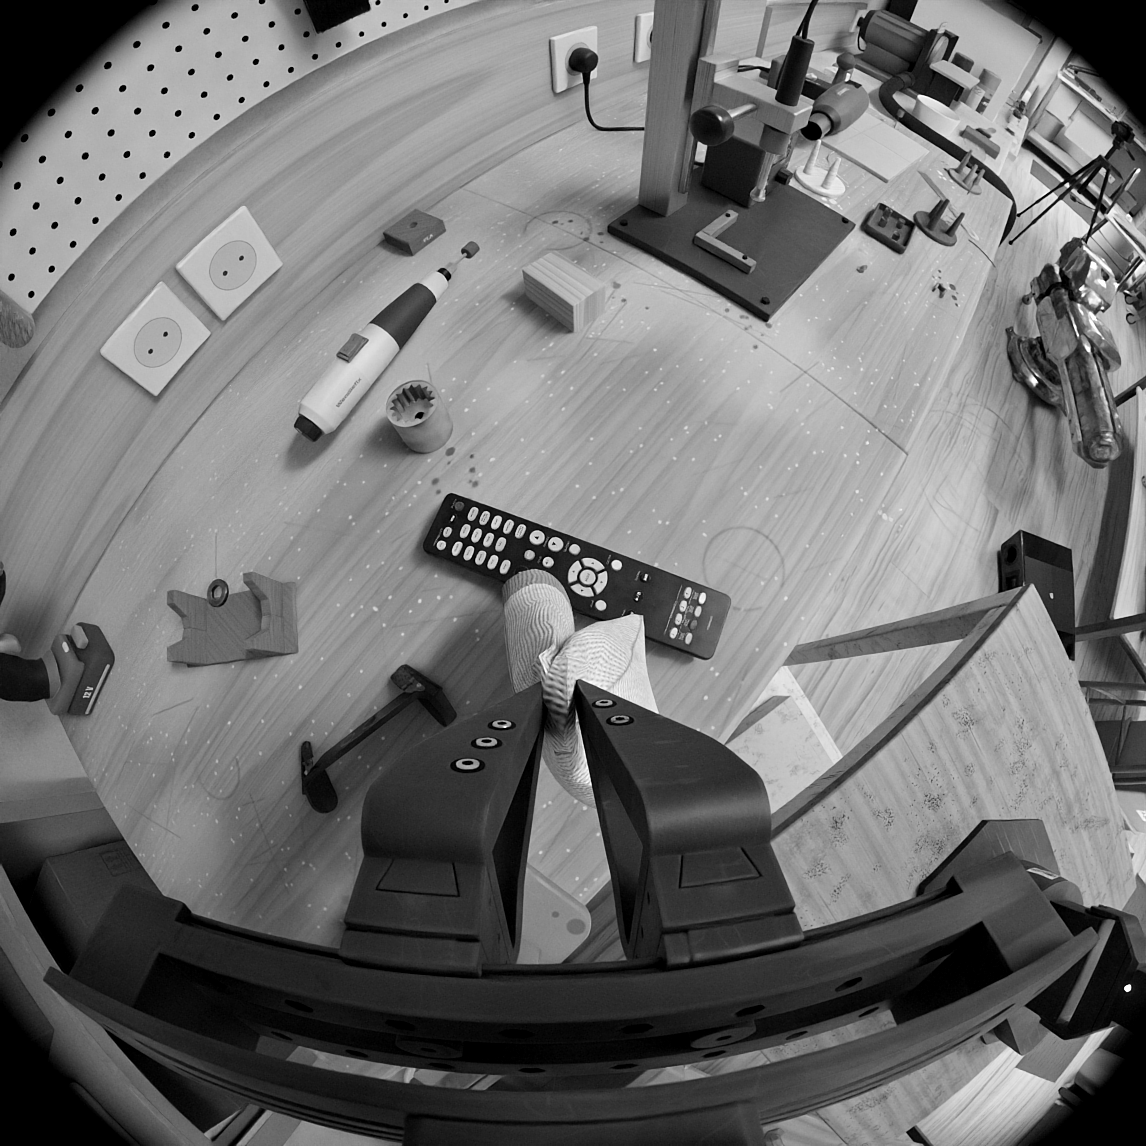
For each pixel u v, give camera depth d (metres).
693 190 0.452
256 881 0.317
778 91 0.247
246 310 0.378
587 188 0.468
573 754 0.137
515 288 0.431
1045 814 0.312
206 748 0.342
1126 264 1.531
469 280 0.435
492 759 0.082
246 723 0.347
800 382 0.405
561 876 0.323
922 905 0.054
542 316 0.422
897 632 0.584
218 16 0.129
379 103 0.307
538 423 0.397
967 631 0.450
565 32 0.357
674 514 0.379
